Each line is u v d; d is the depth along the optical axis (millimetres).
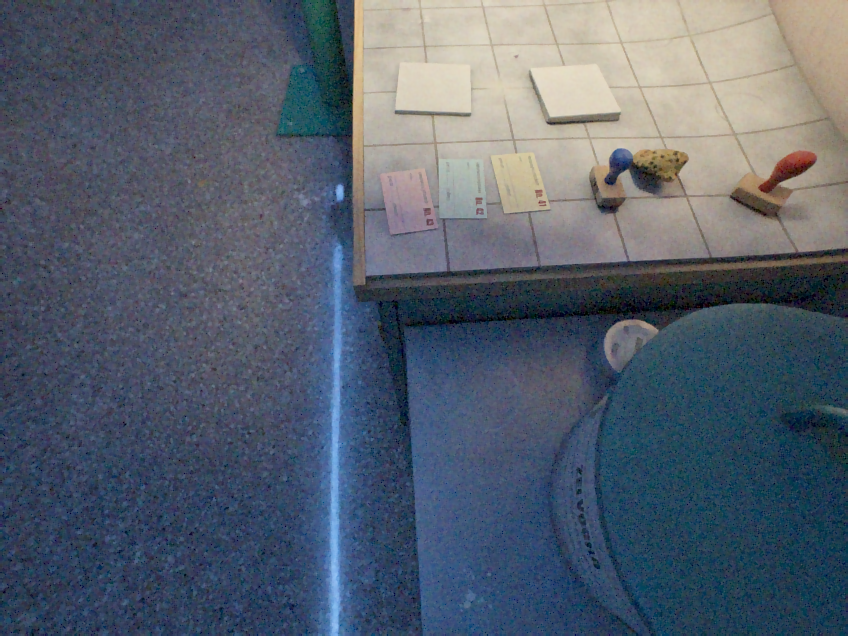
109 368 1353
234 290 1477
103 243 1550
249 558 1140
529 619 425
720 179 540
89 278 1488
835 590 261
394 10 677
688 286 527
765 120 582
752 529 268
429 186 525
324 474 1236
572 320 564
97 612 1103
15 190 1631
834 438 294
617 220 509
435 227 498
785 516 273
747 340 322
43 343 1386
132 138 1767
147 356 1372
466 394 521
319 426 1292
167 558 1137
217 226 1586
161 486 1210
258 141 1766
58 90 1846
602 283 504
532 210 511
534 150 553
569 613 428
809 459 287
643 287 521
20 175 1660
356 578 1127
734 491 277
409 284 478
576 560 389
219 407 1309
